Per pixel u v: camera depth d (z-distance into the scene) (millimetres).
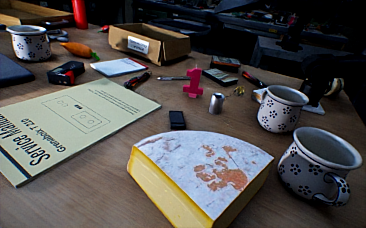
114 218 255
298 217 292
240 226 269
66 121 390
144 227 251
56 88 500
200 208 199
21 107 408
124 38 764
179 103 521
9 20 811
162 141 272
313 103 586
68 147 335
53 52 698
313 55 566
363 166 410
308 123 526
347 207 320
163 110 482
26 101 427
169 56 727
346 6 457
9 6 1112
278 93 488
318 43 1880
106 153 343
